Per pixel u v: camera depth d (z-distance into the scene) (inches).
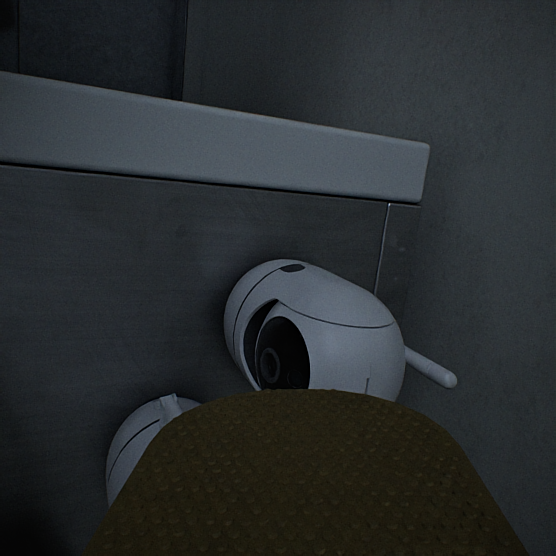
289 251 13.66
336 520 4.40
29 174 10.49
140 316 12.31
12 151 10.26
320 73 23.13
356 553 4.02
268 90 28.37
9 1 41.31
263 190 12.90
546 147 12.83
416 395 17.24
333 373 9.18
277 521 4.40
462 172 15.37
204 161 12.03
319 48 23.21
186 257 12.44
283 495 4.78
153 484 5.05
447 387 10.48
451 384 10.44
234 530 4.29
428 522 4.35
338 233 14.20
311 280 10.58
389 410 6.66
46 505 12.49
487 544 4.10
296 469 5.22
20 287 10.97
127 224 11.62
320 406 6.80
